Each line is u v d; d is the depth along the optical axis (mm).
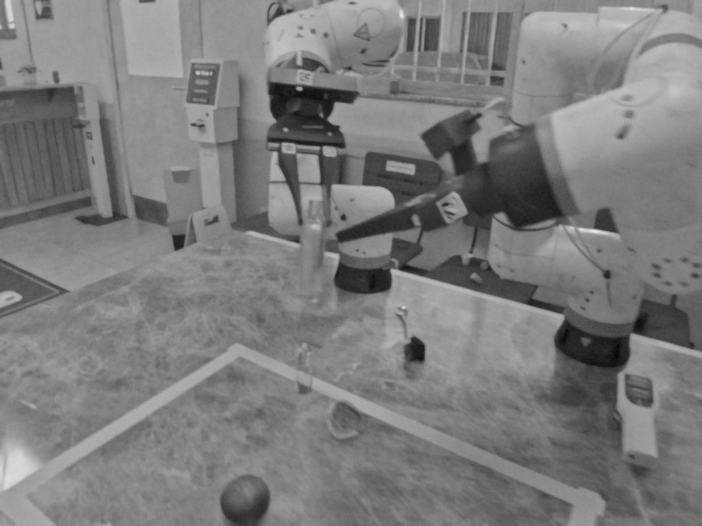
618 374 973
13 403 835
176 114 3413
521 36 825
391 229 582
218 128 2919
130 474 708
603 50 756
